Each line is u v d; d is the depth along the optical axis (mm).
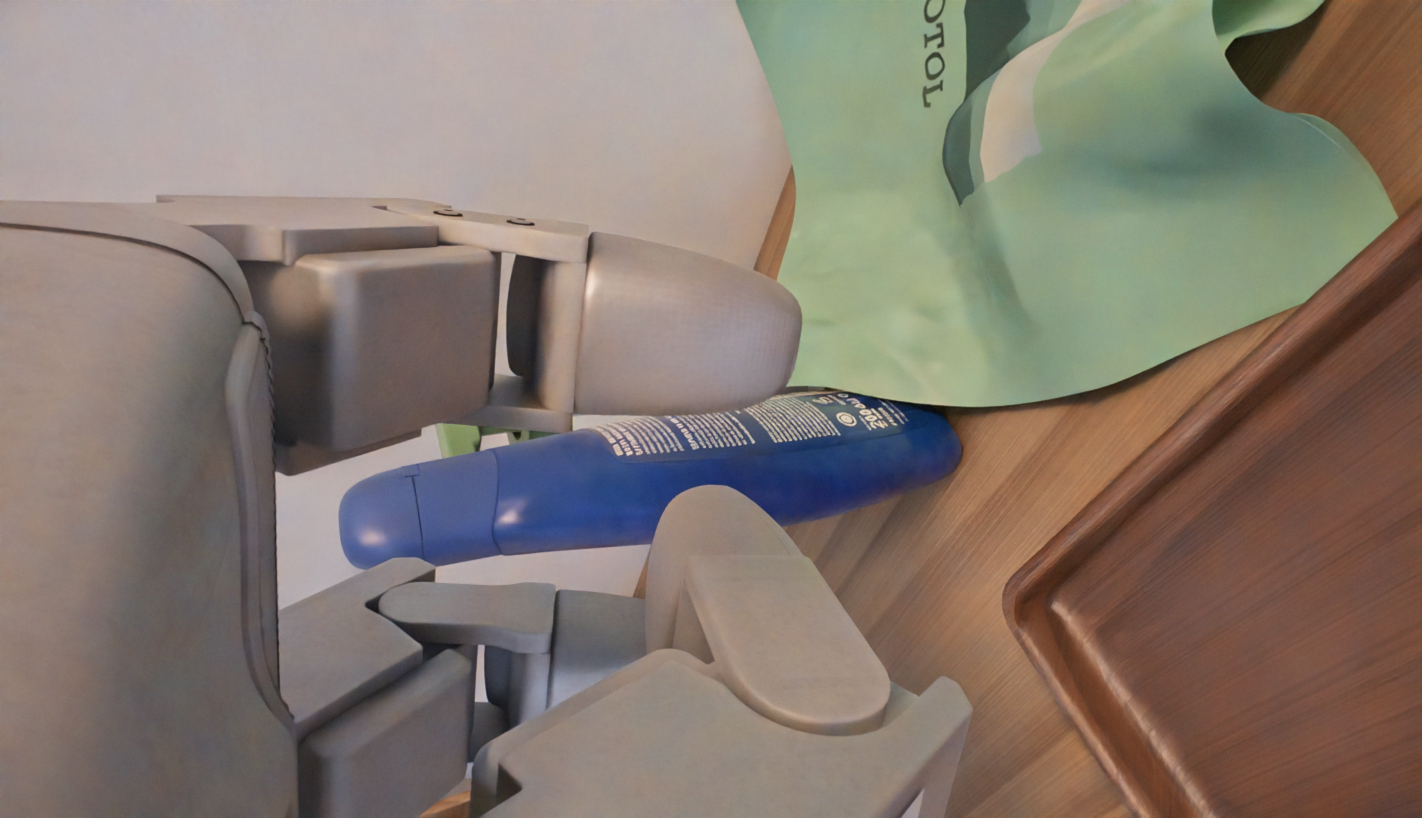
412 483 207
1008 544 263
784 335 114
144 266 54
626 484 221
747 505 107
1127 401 221
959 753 71
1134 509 210
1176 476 201
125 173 238
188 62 225
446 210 104
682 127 310
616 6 266
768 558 90
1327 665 182
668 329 106
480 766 61
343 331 81
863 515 326
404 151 269
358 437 85
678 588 90
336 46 238
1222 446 192
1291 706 189
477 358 98
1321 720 184
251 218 82
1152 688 219
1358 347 168
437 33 248
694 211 343
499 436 388
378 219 93
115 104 225
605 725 62
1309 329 161
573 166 302
